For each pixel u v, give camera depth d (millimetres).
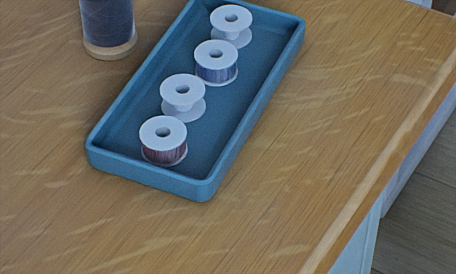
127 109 438
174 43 469
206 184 396
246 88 449
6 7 497
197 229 396
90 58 470
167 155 411
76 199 408
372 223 598
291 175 417
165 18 491
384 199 1318
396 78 460
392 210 1358
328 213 402
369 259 634
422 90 454
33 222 399
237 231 395
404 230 1333
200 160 418
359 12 494
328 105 447
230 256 387
